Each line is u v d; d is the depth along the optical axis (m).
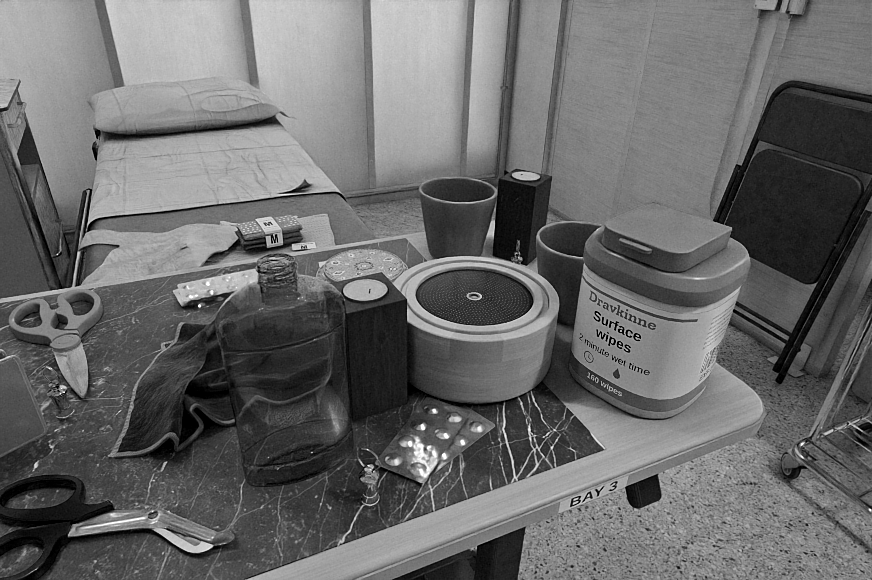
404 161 3.369
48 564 0.392
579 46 2.887
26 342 0.618
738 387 0.593
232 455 0.489
